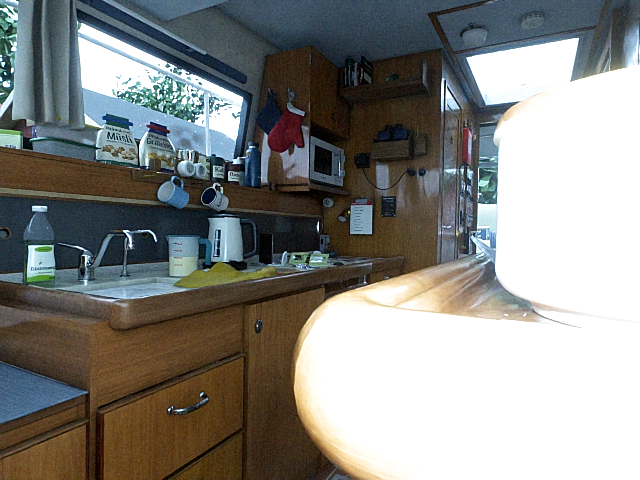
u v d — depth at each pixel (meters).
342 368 0.104
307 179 2.176
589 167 0.143
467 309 0.196
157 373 0.915
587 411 0.078
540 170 0.160
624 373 0.079
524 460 0.081
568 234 0.149
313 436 0.115
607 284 0.139
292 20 2.053
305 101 2.179
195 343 1.015
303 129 2.186
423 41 2.263
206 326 1.047
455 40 2.243
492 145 5.174
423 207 2.395
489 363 0.089
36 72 1.248
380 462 0.096
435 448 0.089
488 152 5.469
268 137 2.165
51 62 1.237
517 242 0.172
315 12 1.972
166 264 1.589
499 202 0.192
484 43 2.272
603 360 0.082
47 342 0.847
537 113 0.159
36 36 1.243
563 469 0.078
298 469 1.440
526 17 1.955
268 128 2.279
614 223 0.138
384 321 0.107
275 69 2.270
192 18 1.831
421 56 2.396
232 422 1.119
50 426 0.725
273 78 2.277
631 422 0.075
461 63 2.546
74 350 0.801
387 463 0.095
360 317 0.112
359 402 0.099
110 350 0.813
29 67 1.178
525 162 0.168
